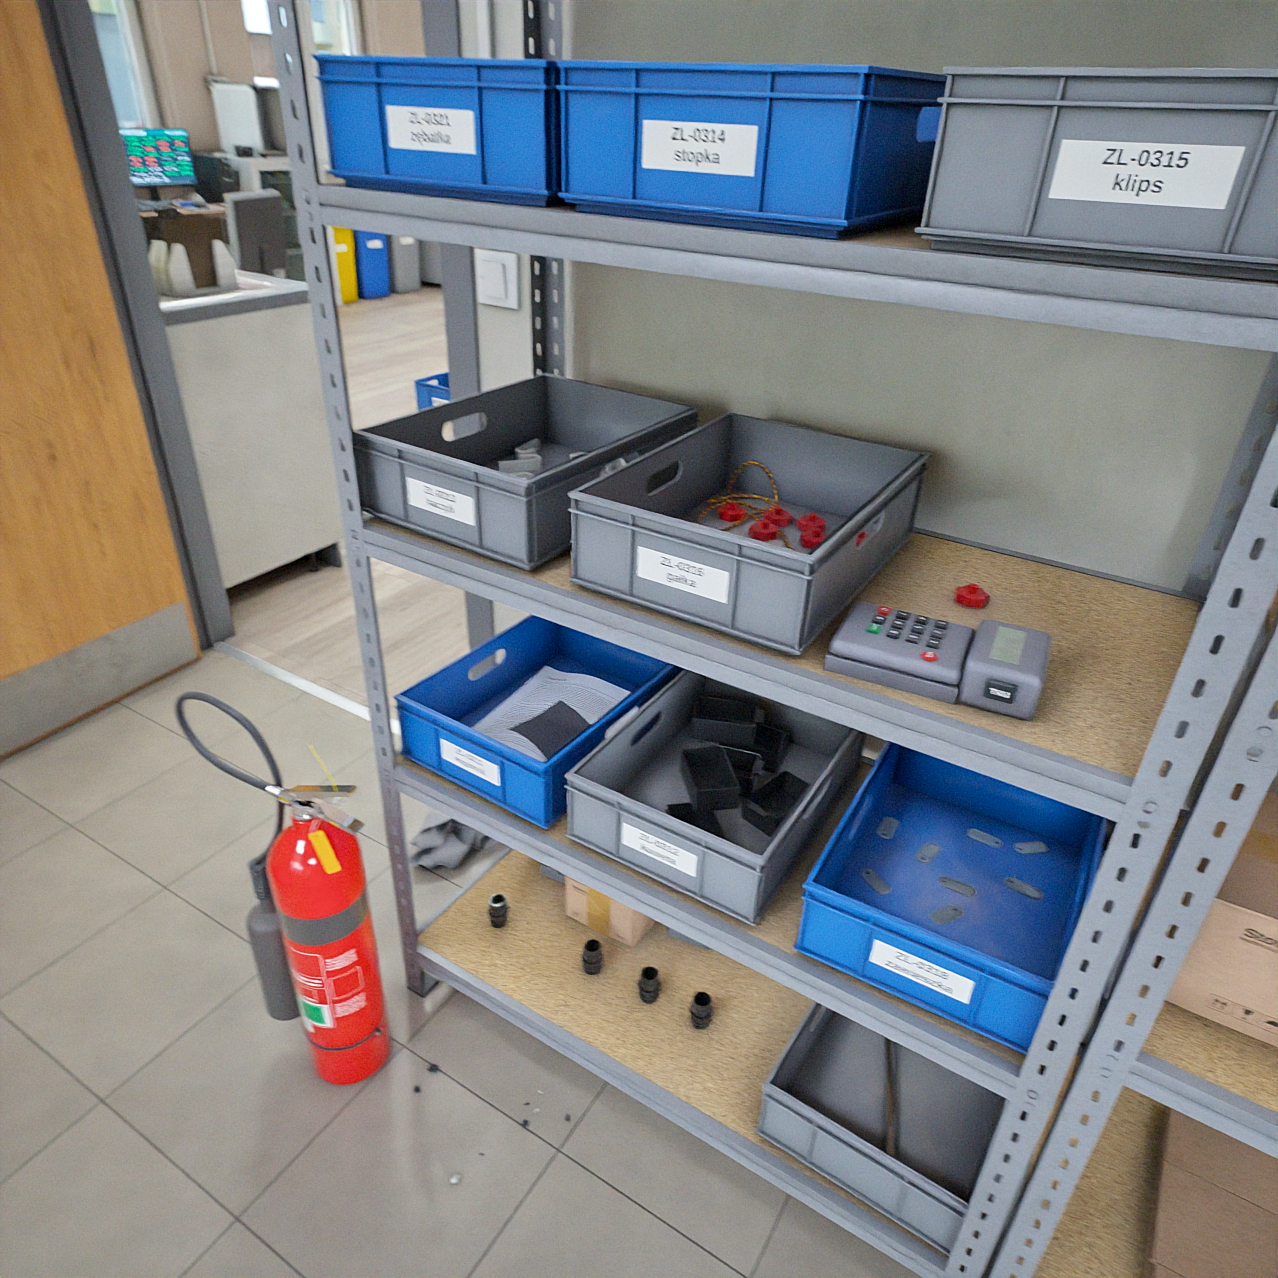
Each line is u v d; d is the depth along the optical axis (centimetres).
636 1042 145.8
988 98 65.3
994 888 121.0
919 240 76.7
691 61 122.2
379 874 191.4
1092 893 84.5
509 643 154.5
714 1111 136.4
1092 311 65.2
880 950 104.7
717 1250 131.2
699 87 75.7
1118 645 99.7
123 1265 127.4
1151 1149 134.1
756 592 93.5
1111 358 110.5
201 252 257.5
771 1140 131.3
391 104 92.3
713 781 131.8
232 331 254.1
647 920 163.7
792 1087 138.9
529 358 156.7
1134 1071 90.3
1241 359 103.9
